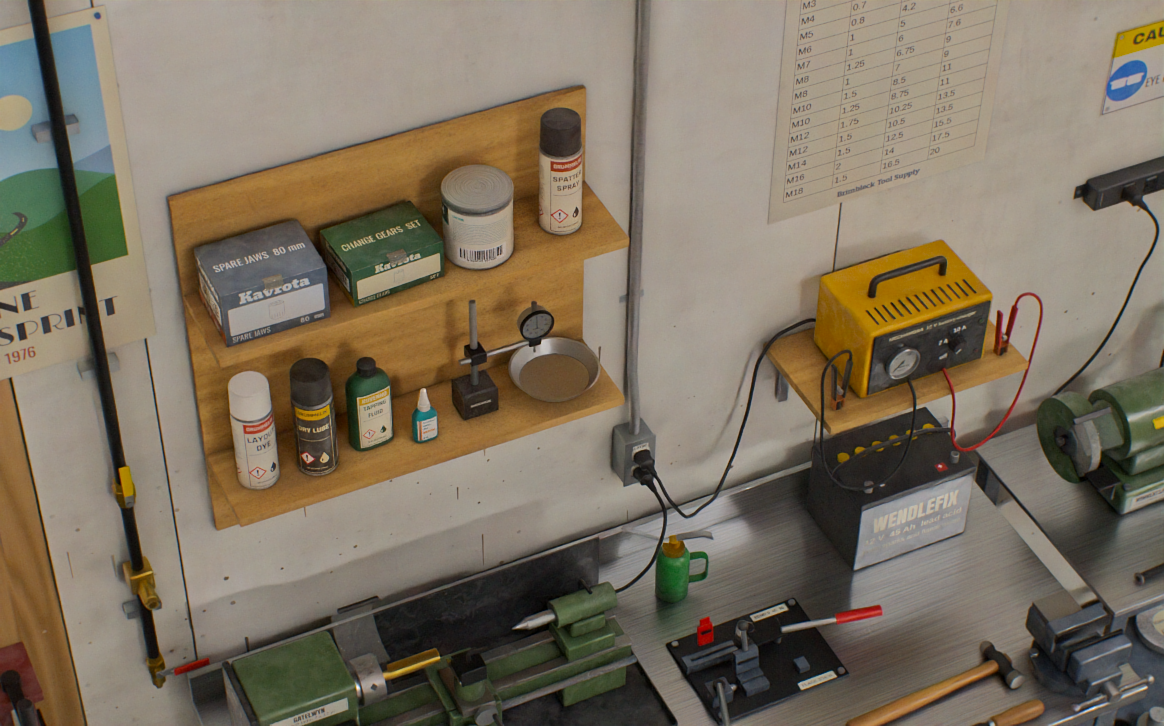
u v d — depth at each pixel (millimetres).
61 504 3670
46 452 3586
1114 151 4243
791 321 4155
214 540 3873
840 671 4091
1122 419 4295
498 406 3775
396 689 3925
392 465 3691
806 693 4071
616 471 4179
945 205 4134
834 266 4111
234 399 3526
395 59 3390
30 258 3333
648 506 4317
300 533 3953
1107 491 4308
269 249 3397
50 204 3287
